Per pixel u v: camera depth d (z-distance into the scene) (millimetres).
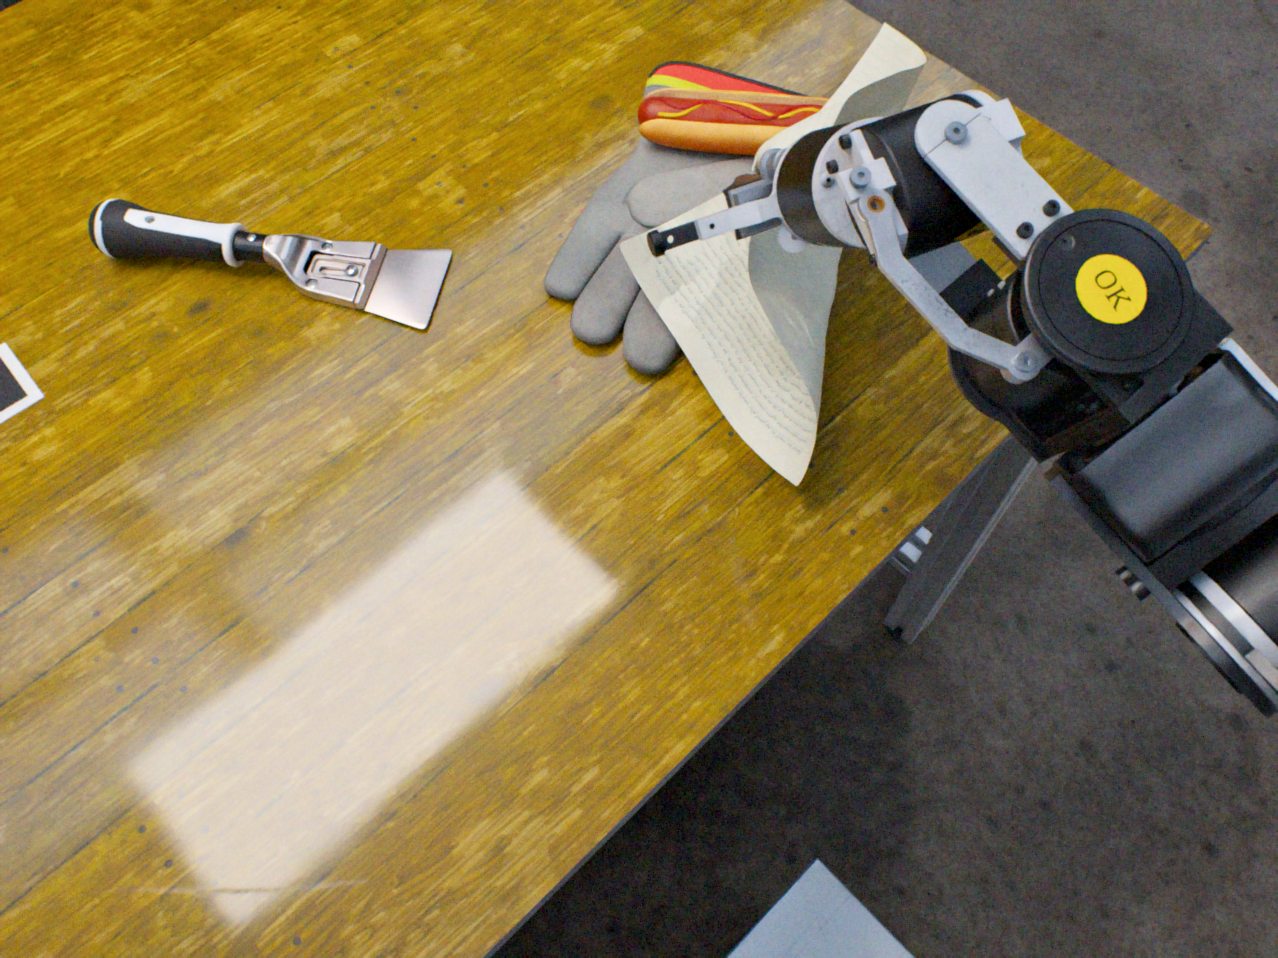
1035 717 1384
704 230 502
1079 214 376
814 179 453
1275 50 2010
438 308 702
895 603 1361
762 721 1384
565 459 645
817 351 635
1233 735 1370
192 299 708
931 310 380
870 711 1389
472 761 555
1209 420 371
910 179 388
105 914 520
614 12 848
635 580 605
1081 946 1249
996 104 391
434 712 568
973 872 1290
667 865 1297
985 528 1090
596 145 775
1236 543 401
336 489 636
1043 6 2077
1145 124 1916
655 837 1313
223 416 662
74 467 644
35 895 524
